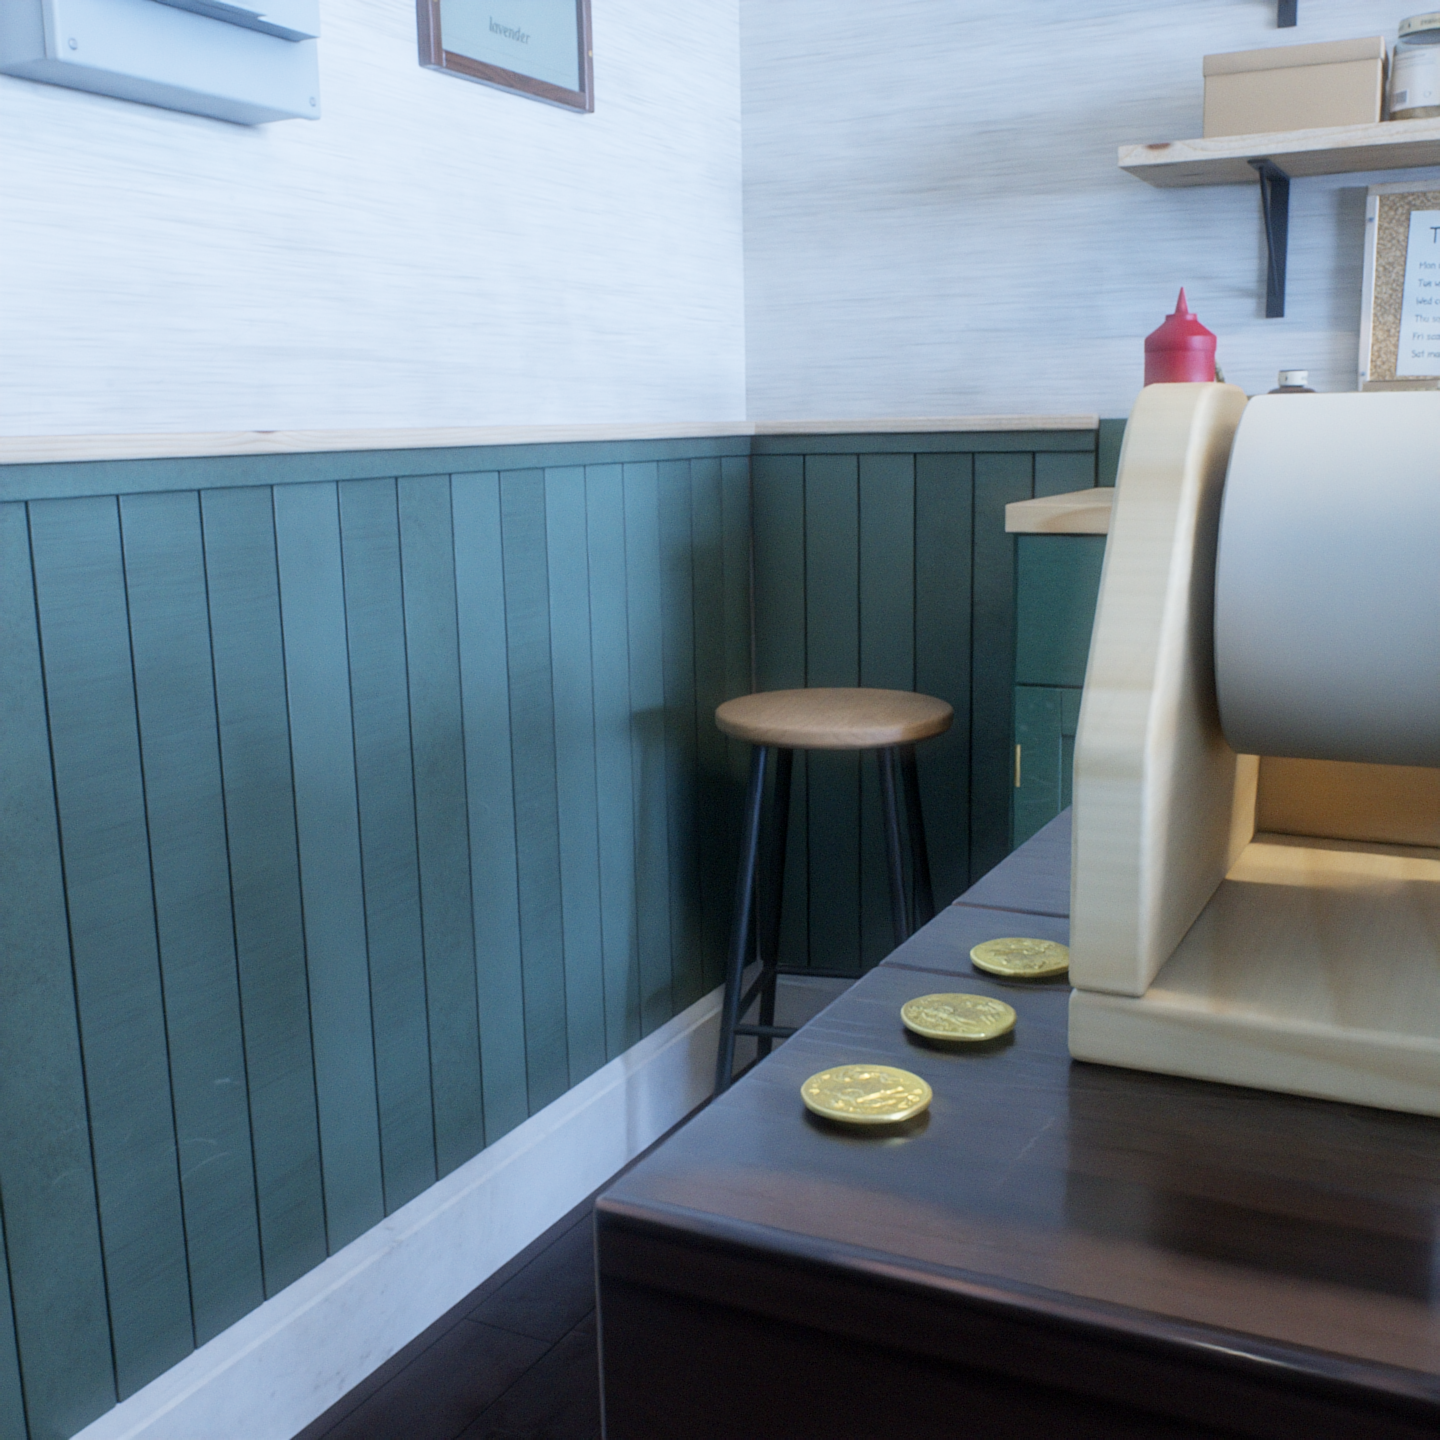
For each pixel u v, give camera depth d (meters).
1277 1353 0.175
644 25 2.136
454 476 1.814
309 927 1.647
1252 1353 0.176
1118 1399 0.183
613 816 2.184
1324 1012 0.240
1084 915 0.248
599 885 2.168
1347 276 2.069
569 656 2.057
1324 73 1.872
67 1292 1.397
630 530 2.173
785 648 2.512
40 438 1.291
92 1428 1.434
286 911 1.615
